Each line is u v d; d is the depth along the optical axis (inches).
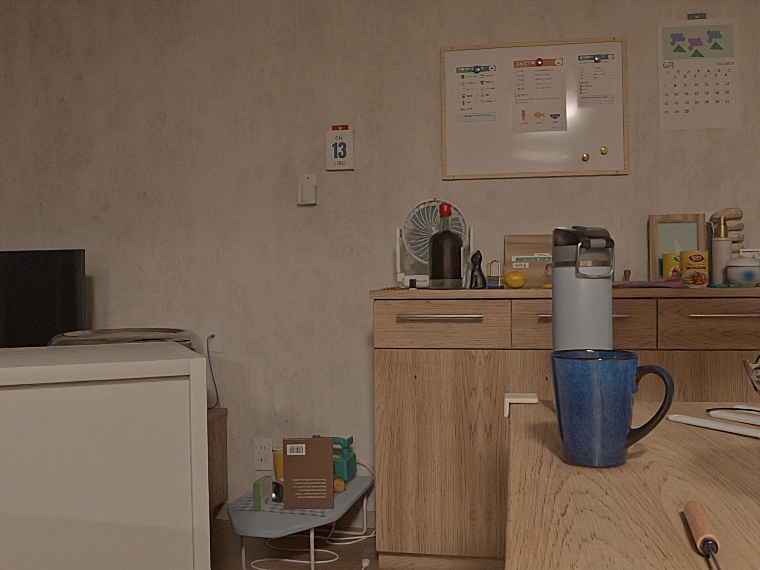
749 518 21.51
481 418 81.72
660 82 92.90
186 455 46.01
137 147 106.58
